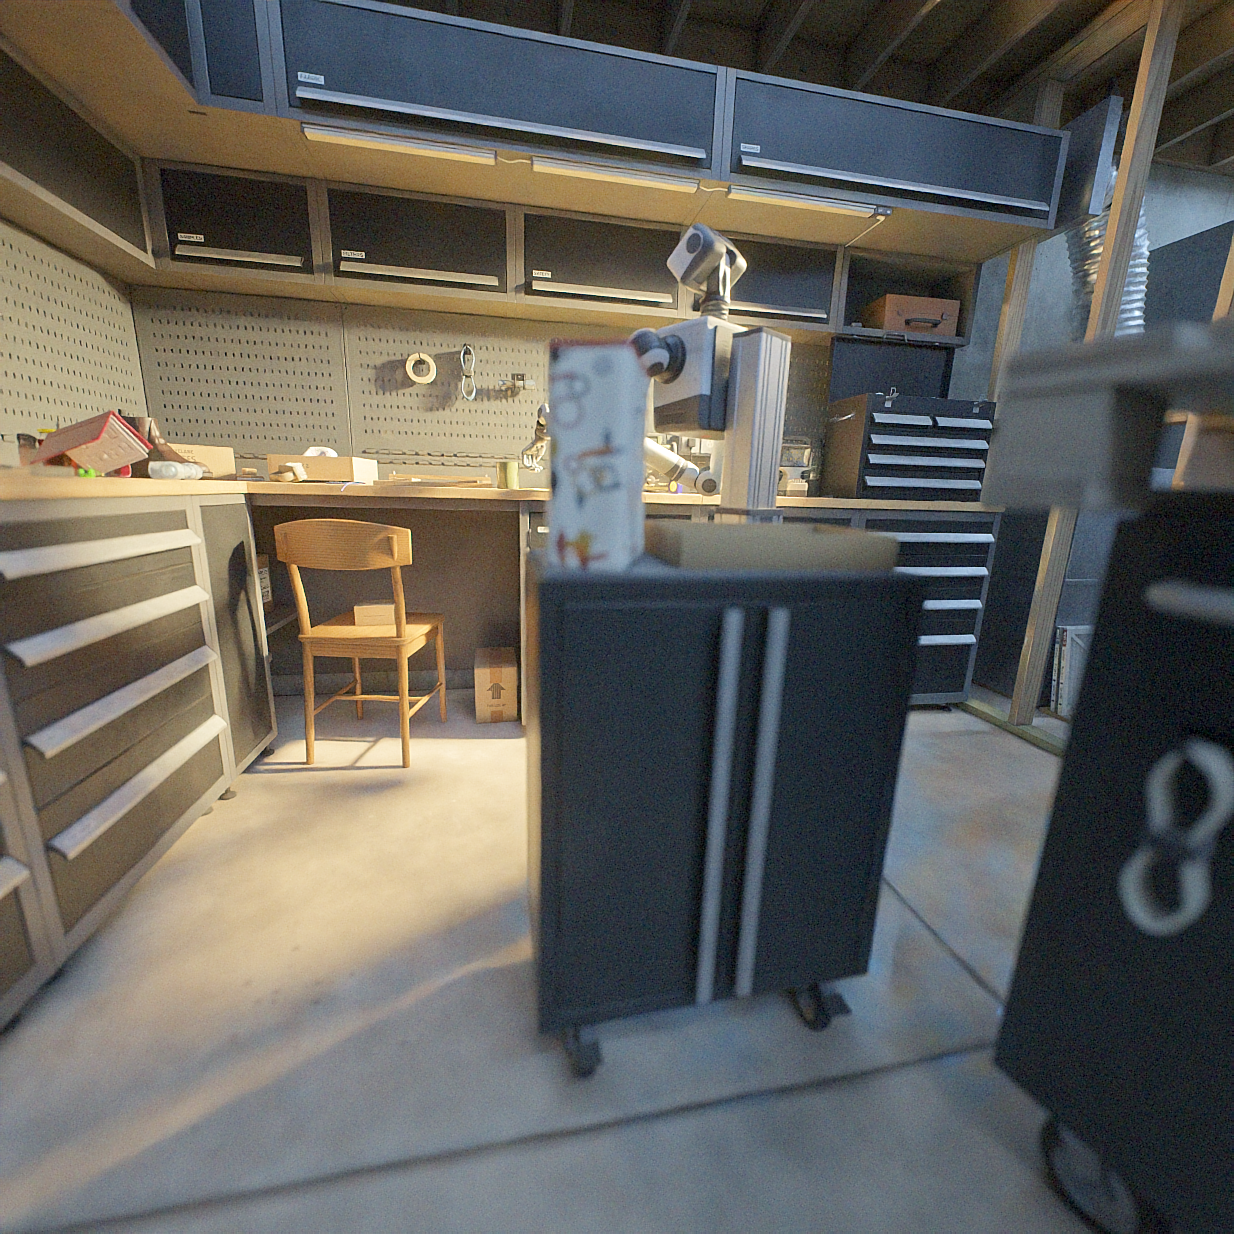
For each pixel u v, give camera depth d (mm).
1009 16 2014
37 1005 1009
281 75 1545
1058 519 2114
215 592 1579
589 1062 834
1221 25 2050
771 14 2115
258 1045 950
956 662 2444
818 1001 974
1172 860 593
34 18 1251
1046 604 2193
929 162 1937
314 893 1304
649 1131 840
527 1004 1040
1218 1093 574
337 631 1885
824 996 952
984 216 2017
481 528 2487
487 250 2021
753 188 1853
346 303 2143
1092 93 2503
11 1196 742
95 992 1038
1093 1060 673
